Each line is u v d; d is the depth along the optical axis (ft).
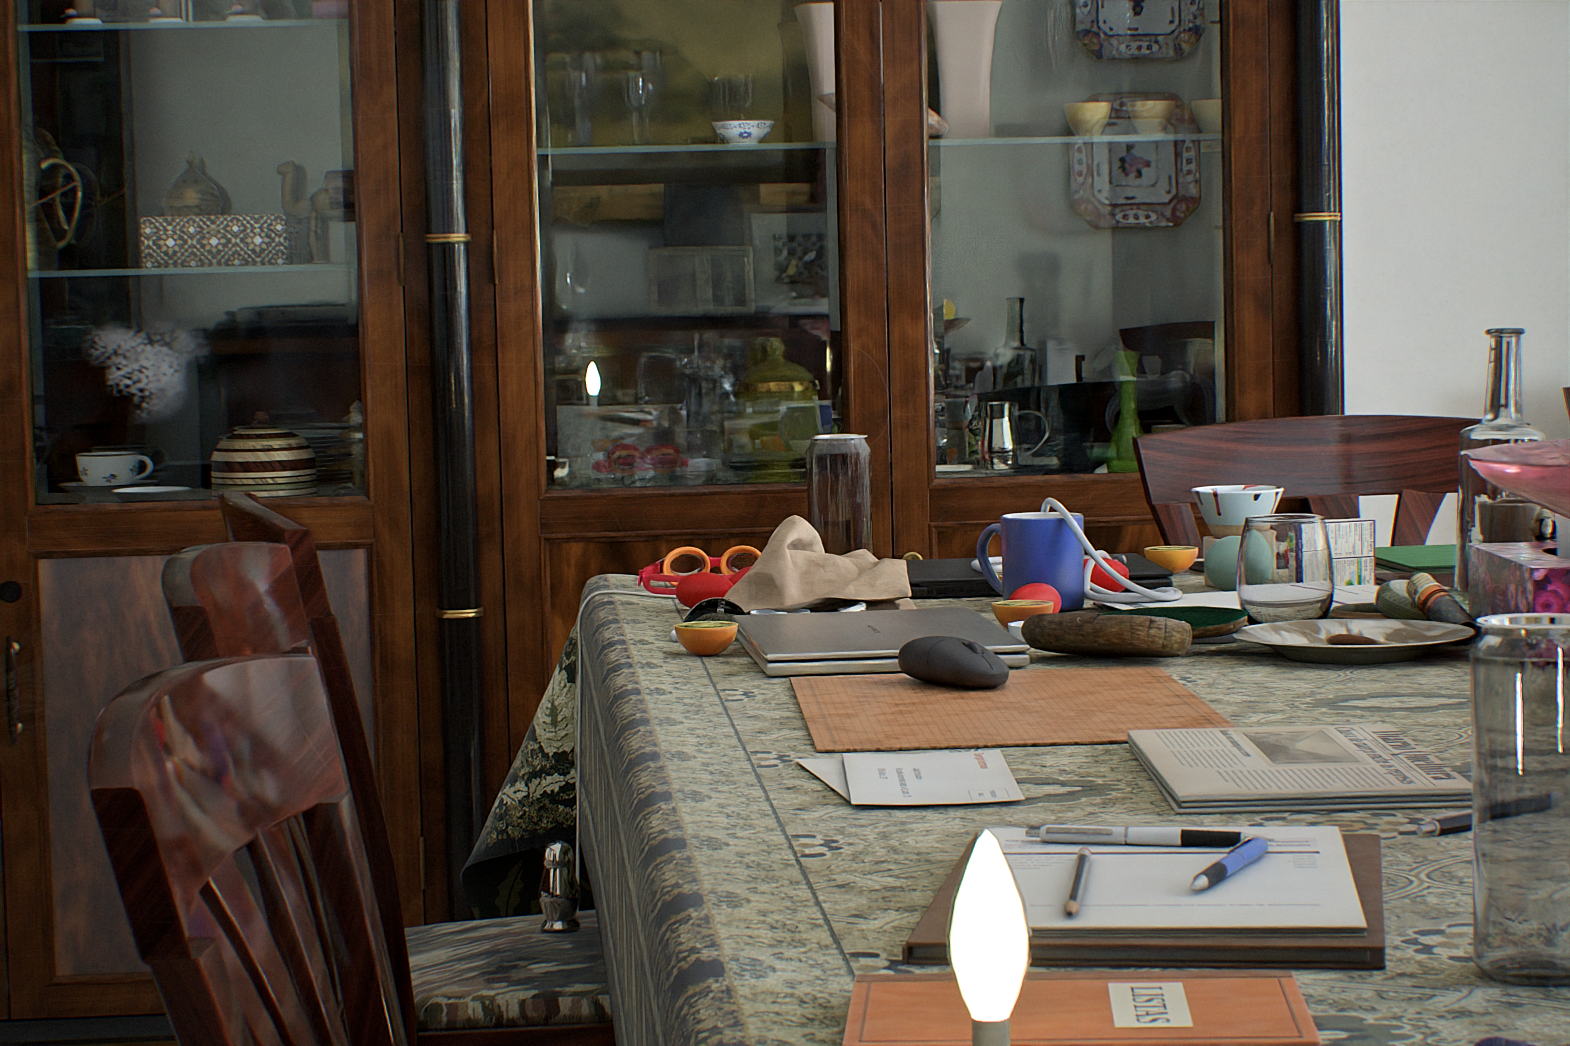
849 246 15.212
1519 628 5.249
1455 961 5.504
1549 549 9.907
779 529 10.865
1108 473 15.421
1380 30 16.953
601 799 9.921
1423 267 17.064
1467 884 6.159
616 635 10.449
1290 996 5.065
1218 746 7.656
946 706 8.654
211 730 5.829
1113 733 8.098
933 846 6.690
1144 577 11.577
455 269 14.963
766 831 6.897
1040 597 10.511
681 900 6.118
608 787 9.085
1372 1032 5.024
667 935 5.914
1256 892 5.833
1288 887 5.872
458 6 14.917
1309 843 6.297
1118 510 15.404
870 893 6.212
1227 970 5.252
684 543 15.289
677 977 5.563
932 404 15.313
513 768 12.543
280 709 6.237
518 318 15.123
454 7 14.895
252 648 8.545
